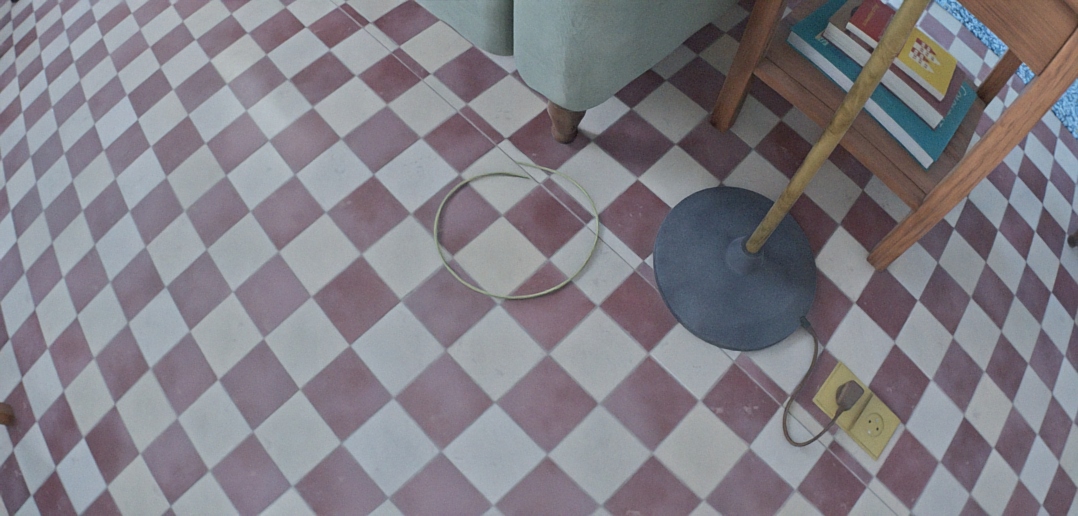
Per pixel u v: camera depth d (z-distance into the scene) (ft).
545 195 3.050
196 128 3.194
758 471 2.457
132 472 2.268
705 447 2.509
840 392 2.566
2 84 3.440
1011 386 2.612
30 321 2.554
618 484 2.430
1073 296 2.881
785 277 2.784
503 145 3.176
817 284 2.880
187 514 2.217
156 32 3.597
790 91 2.690
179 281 2.750
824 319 2.795
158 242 2.843
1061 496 2.266
